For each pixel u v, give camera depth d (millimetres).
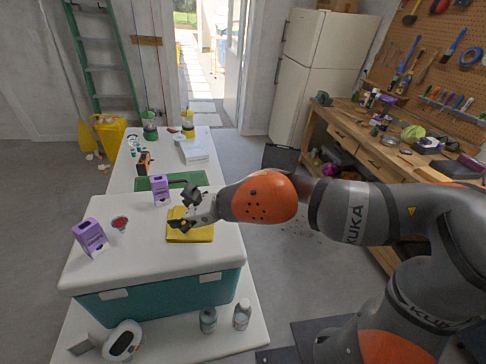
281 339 1507
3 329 1430
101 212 784
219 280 763
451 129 1809
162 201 817
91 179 2533
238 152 3247
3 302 1540
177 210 807
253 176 528
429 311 471
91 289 620
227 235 758
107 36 2466
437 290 418
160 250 692
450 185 439
